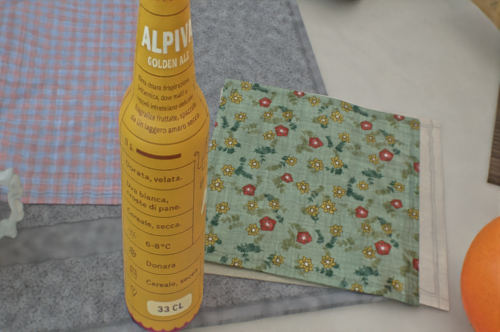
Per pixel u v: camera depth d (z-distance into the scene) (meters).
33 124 0.694
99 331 0.578
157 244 0.531
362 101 0.754
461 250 0.654
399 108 0.751
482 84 0.781
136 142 0.493
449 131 0.738
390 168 0.698
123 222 0.544
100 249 0.622
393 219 0.662
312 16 0.826
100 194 0.653
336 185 0.676
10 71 0.728
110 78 0.738
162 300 0.558
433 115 0.749
